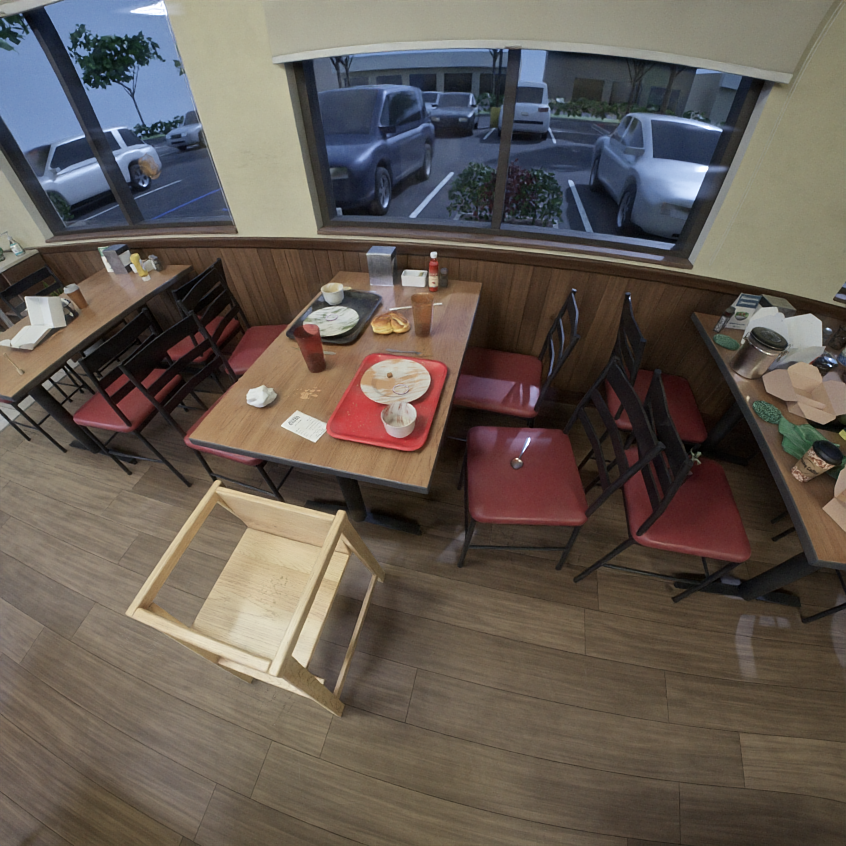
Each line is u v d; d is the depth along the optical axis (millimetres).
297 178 1471
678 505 1070
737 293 1341
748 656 1144
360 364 1184
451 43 978
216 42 1099
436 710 1112
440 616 1318
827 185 955
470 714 1101
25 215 1909
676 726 1028
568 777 966
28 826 833
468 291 1525
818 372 1016
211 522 1607
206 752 1023
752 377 1092
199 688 1152
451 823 905
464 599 1358
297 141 1350
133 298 1641
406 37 993
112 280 1835
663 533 1013
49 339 1426
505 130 1215
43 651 1200
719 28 760
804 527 733
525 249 1483
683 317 1502
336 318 1369
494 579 1407
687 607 1288
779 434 930
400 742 1053
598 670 1167
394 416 981
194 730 1064
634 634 1238
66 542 1532
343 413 1018
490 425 1979
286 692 1152
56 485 1762
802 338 1109
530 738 1046
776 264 1214
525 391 1453
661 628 1245
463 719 1092
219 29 1063
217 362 1438
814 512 754
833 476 811
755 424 966
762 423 961
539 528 1551
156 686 1149
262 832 885
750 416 993
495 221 1485
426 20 945
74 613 1311
